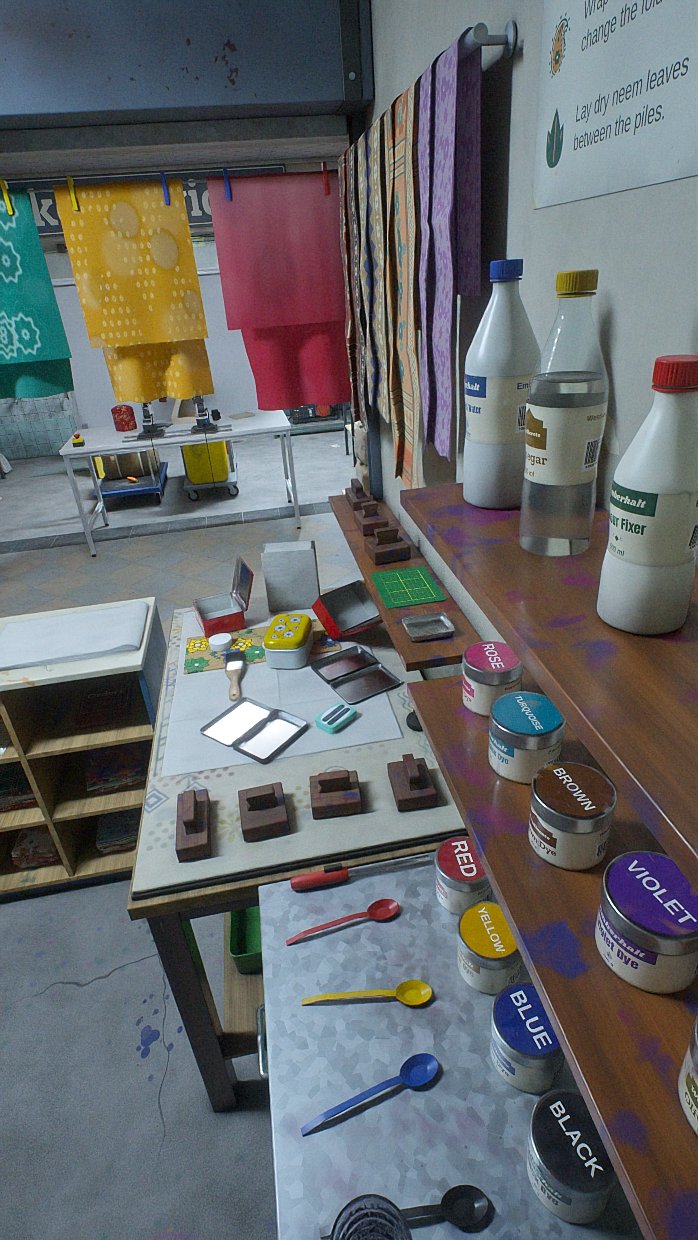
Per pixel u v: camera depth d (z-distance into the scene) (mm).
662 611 460
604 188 627
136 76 1309
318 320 1739
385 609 1335
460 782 771
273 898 1088
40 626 1985
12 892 2143
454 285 973
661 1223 413
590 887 632
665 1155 443
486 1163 751
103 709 2022
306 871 1206
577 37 634
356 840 1235
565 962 568
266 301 1696
